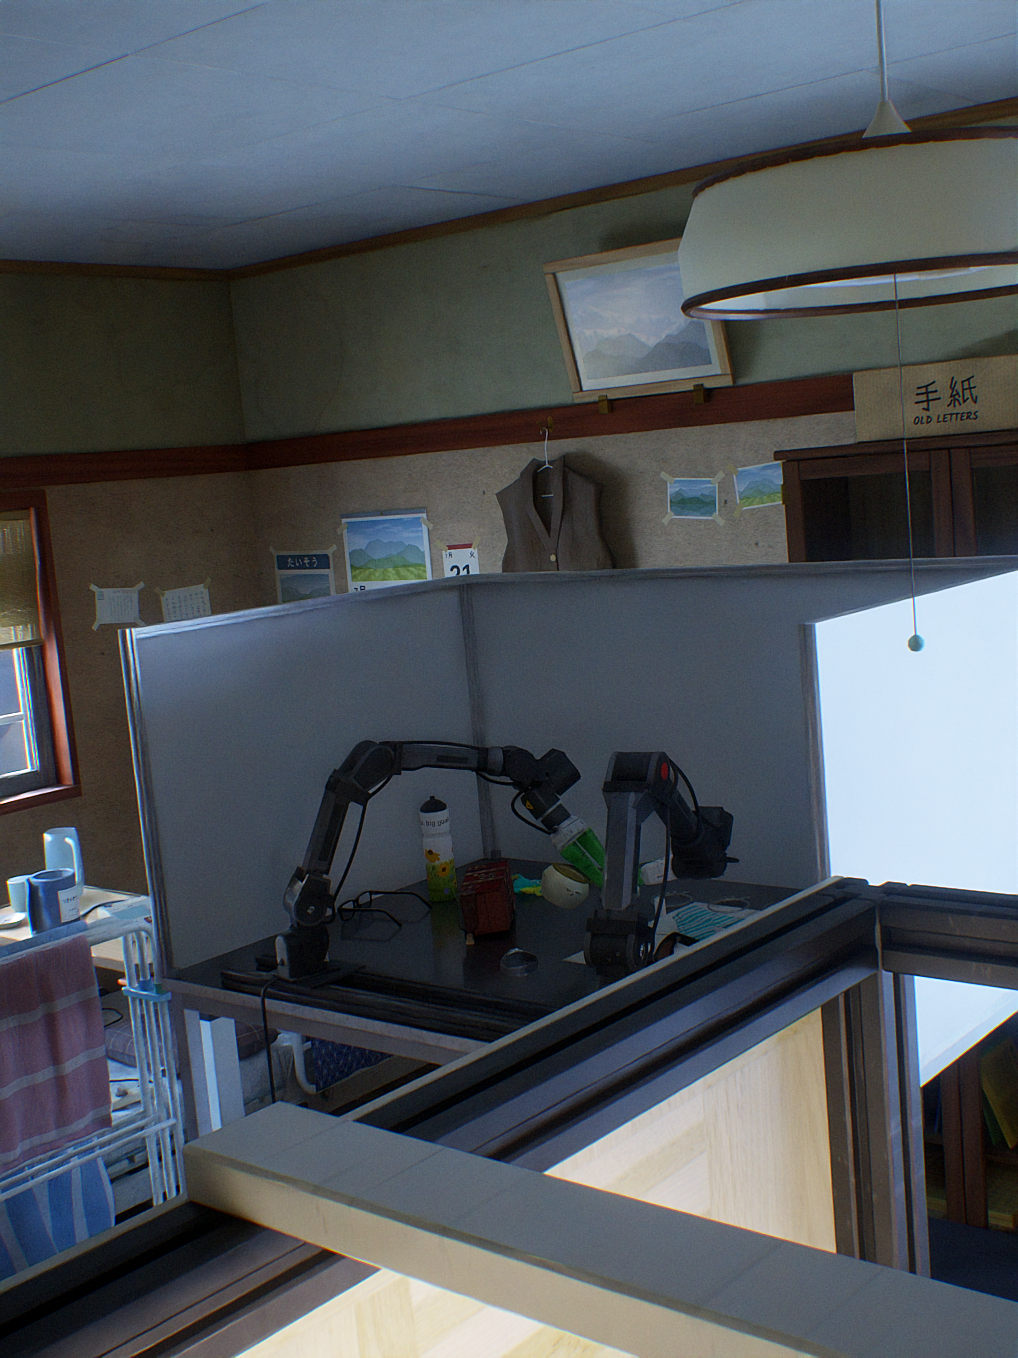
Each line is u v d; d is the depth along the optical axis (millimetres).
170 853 3118
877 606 2254
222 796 3217
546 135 3374
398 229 4469
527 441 4328
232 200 3808
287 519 4995
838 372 3749
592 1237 359
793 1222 671
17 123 2859
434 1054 2685
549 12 2459
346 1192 392
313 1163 411
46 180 3380
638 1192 588
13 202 3587
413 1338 499
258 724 3288
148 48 2463
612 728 3569
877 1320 314
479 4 2385
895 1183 676
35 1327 372
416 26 2473
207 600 4952
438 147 3401
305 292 4798
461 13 2424
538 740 3705
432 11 2400
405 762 2943
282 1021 2914
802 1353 308
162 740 3100
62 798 4545
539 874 3637
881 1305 320
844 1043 680
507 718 3752
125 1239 413
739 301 1924
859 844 2215
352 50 2579
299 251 4727
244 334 4991
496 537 4476
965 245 1532
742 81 3032
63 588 4559
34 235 4042
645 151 3644
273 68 2646
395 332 4597
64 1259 405
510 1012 2690
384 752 2908
